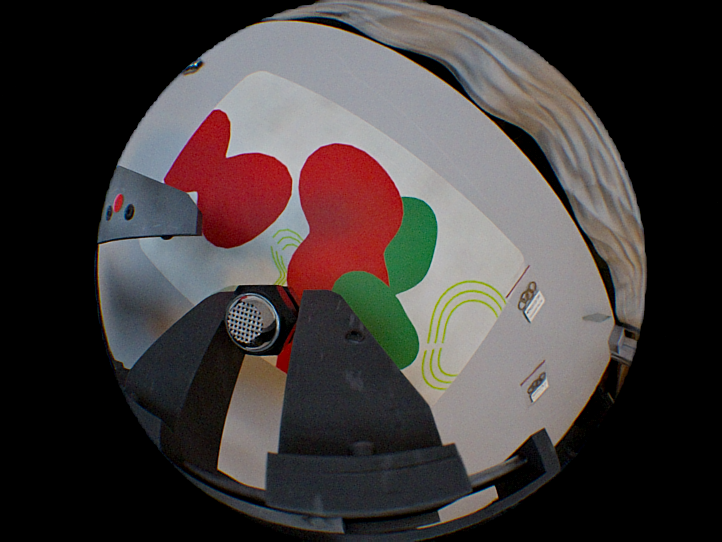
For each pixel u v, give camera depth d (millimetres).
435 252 196
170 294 170
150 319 168
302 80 169
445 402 214
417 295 197
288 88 166
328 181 180
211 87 154
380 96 181
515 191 205
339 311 88
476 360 214
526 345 223
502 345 217
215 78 152
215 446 52
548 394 240
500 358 219
